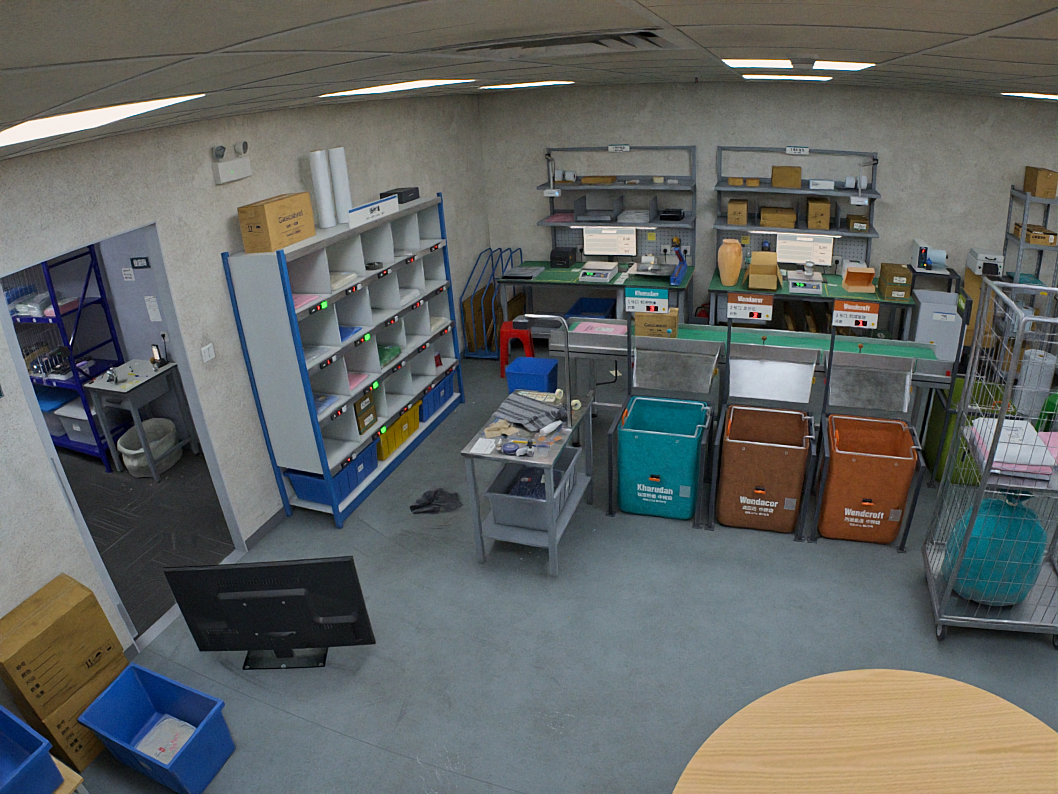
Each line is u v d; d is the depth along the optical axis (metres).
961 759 1.507
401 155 5.186
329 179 4.363
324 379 4.162
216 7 0.567
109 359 5.226
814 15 0.924
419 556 3.828
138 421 4.548
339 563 2.887
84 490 4.725
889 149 5.184
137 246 4.505
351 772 2.489
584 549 3.782
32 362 4.917
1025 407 4.677
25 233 2.355
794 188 5.372
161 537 4.111
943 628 2.742
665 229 6.256
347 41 1.039
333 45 1.066
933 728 1.625
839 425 3.799
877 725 1.681
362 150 4.677
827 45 1.446
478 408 5.594
